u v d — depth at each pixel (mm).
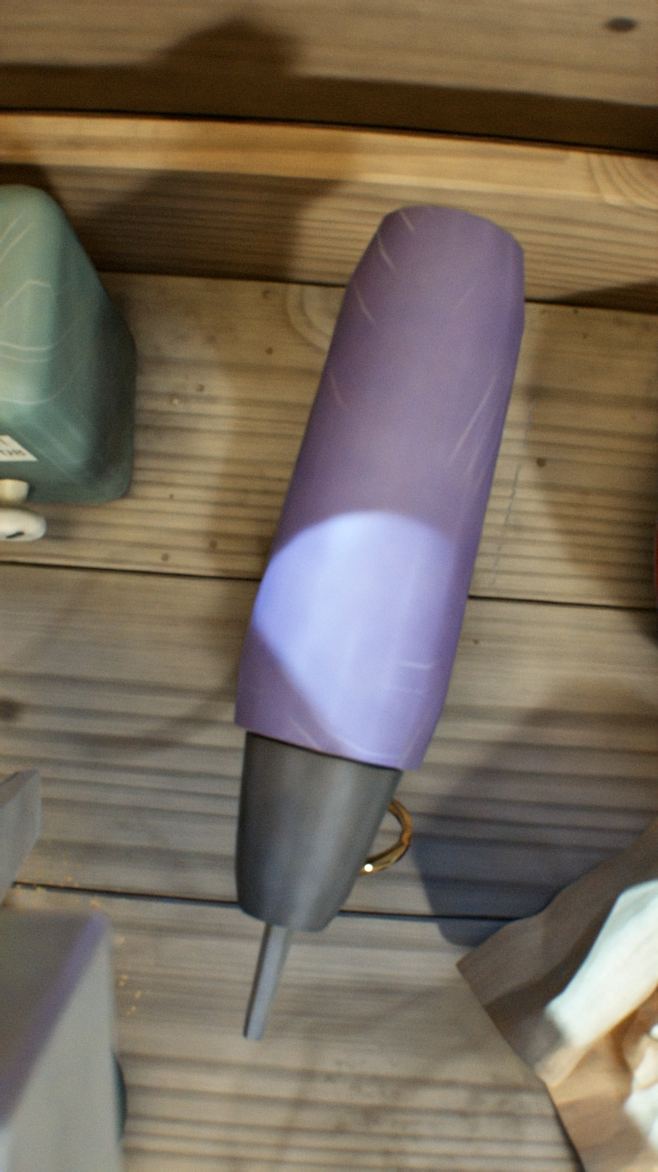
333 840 199
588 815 361
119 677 364
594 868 356
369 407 203
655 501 375
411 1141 345
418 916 357
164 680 365
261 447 376
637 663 368
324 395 213
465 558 208
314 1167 343
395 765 199
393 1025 350
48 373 258
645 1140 330
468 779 362
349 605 195
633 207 308
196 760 361
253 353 380
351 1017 350
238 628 367
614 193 306
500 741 364
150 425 376
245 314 382
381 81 353
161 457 375
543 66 336
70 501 357
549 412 379
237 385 379
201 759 361
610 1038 342
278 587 204
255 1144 344
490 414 210
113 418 330
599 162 307
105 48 342
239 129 307
